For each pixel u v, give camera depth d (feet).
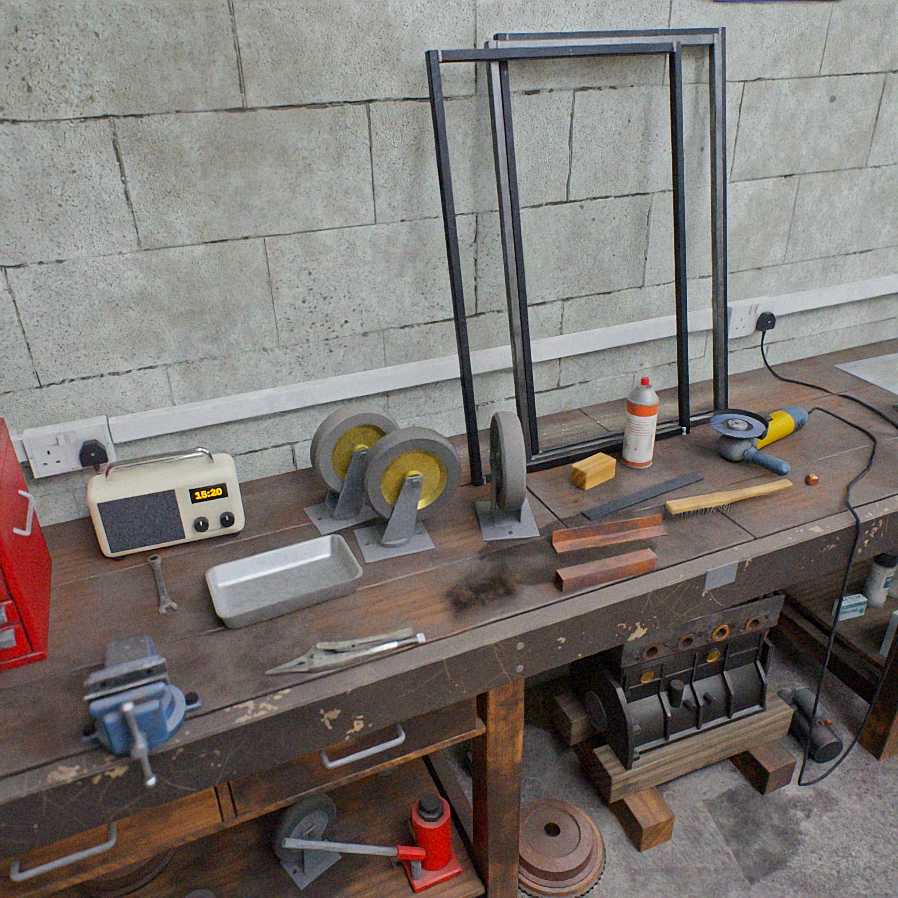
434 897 5.172
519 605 4.170
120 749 3.196
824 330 7.189
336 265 5.047
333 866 5.384
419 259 5.260
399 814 5.731
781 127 5.988
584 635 4.212
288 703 3.600
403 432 4.411
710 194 5.992
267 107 4.481
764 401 6.368
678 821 6.407
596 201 5.617
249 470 5.446
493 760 4.606
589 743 6.753
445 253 5.318
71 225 4.335
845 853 6.123
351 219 4.954
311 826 5.212
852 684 7.043
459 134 4.991
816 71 5.885
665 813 6.132
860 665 7.030
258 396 5.125
